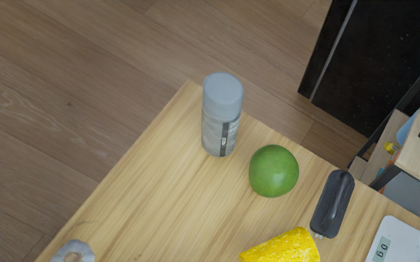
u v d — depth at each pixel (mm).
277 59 1813
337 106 1695
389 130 1287
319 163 884
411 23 1219
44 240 1303
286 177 780
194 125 812
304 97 1802
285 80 1794
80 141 1429
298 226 824
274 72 1787
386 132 1281
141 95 1553
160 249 723
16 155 1348
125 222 716
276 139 866
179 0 1732
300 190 849
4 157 1334
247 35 1796
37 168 1358
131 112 1520
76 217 692
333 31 1368
